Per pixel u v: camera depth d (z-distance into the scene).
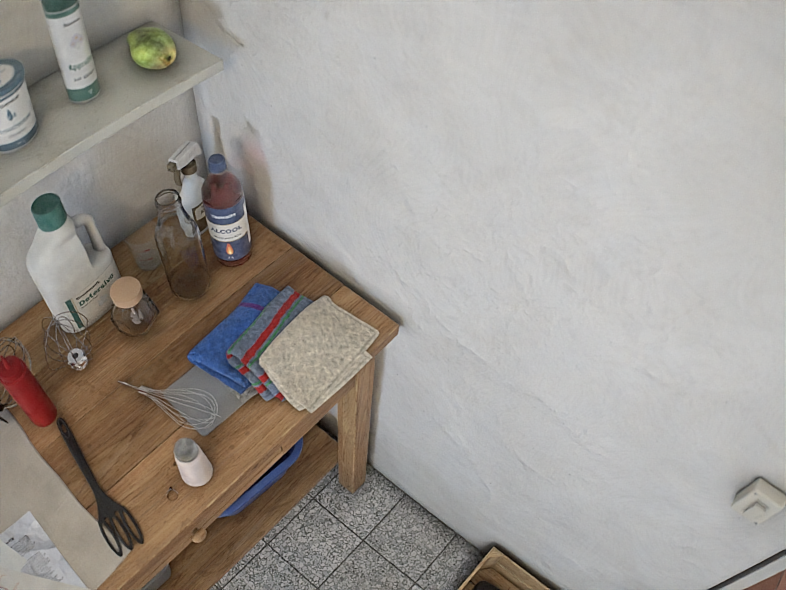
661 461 1.040
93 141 0.937
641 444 1.051
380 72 0.942
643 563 1.281
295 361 1.197
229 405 1.170
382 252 1.231
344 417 1.575
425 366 1.390
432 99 0.906
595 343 0.985
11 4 0.889
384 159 1.060
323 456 1.845
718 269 0.748
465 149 0.924
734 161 0.649
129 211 1.389
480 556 1.848
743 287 0.735
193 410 1.158
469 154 0.925
